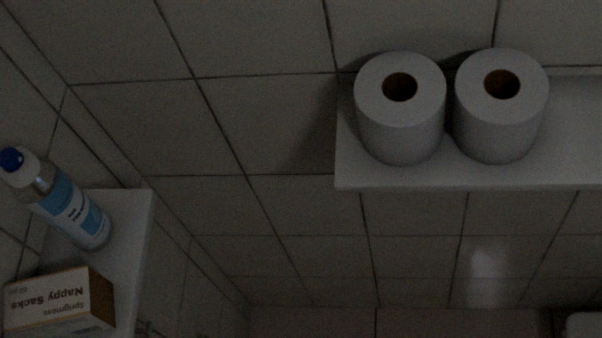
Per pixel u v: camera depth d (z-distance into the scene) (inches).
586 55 30.60
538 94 27.54
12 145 30.87
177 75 34.66
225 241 57.74
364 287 67.77
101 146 40.34
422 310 74.02
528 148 30.09
